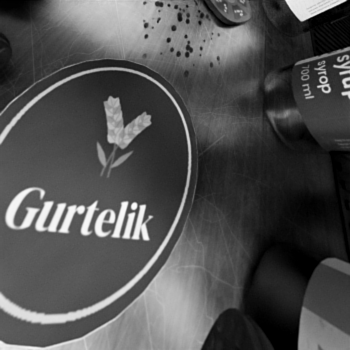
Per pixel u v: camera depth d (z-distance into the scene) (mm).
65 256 70
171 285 84
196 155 112
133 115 104
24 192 72
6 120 78
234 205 114
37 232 69
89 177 83
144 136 102
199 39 159
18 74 88
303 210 139
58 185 77
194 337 80
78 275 70
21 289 63
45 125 83
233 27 191
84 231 76
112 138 94
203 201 106
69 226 74
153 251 84
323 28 321
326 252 133
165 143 106
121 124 99
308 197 146
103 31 118
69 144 85
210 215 104
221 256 99
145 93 113
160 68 127
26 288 63
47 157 79
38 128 82
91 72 102
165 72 128
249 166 131
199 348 80
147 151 100
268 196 128
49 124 84
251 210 118
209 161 117
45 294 65
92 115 94
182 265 89
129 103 105
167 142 107
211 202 108
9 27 93
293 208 135
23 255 66
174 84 128
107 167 88
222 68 158
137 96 109
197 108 129
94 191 82
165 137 108
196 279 89
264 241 114
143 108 108
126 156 94
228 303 92
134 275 78
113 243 78
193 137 116
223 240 102
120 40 121
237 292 95
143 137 102
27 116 81
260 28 217
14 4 99
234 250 103
